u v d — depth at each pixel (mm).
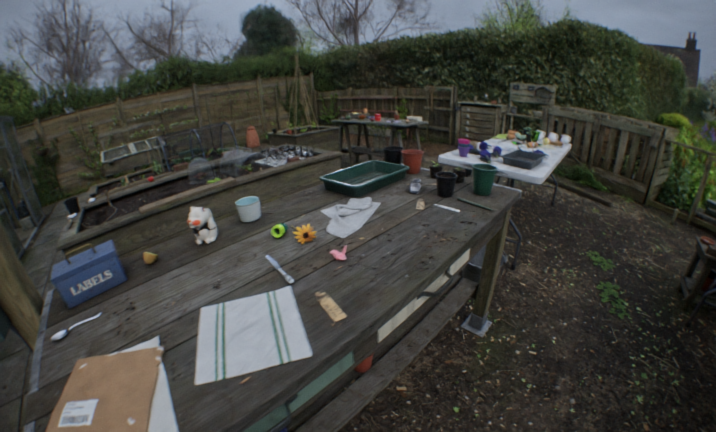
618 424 856
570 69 5054
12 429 721
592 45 4625
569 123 3849
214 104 6712
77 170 4692
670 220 2551
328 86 9692
